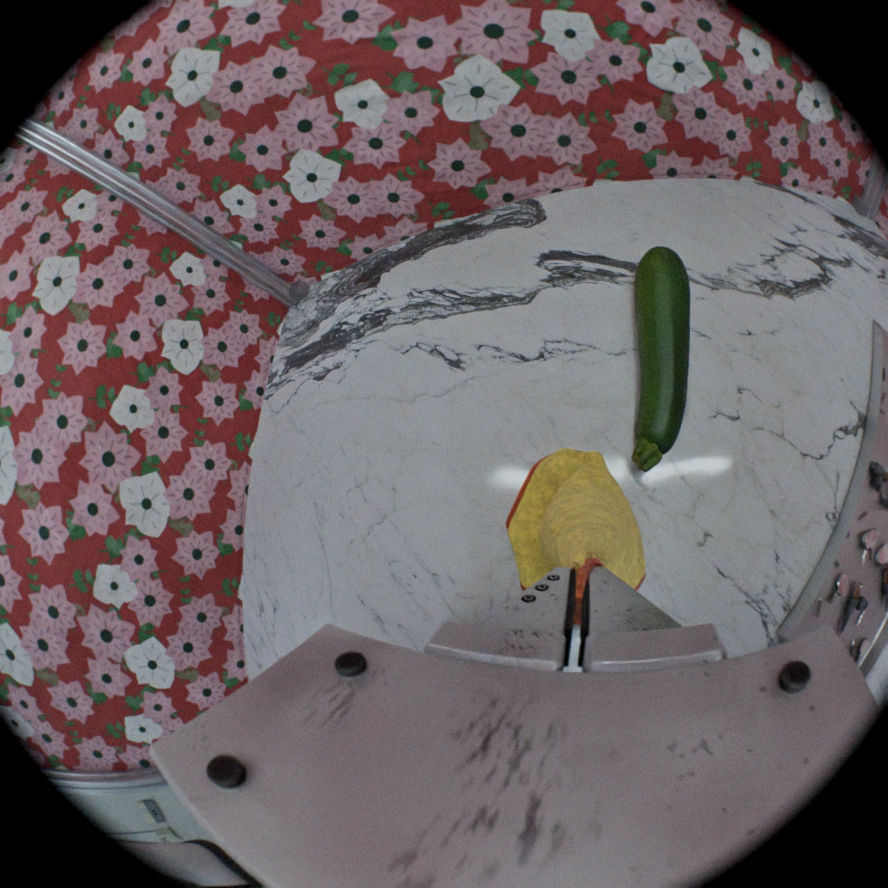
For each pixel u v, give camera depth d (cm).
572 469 21.9
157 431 31.2
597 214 28.1
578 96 17.5
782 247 15.7
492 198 34.2
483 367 29.9
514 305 30.1
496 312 30.9
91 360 21.7
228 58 9.5
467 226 36.9
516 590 23.0
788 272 15.5
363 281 43.8
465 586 25.1
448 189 33.2
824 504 11.4
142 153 16.1
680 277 18.0
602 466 21.0
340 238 41.5
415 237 41.3
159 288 30.1
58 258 13.5
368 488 32.6
